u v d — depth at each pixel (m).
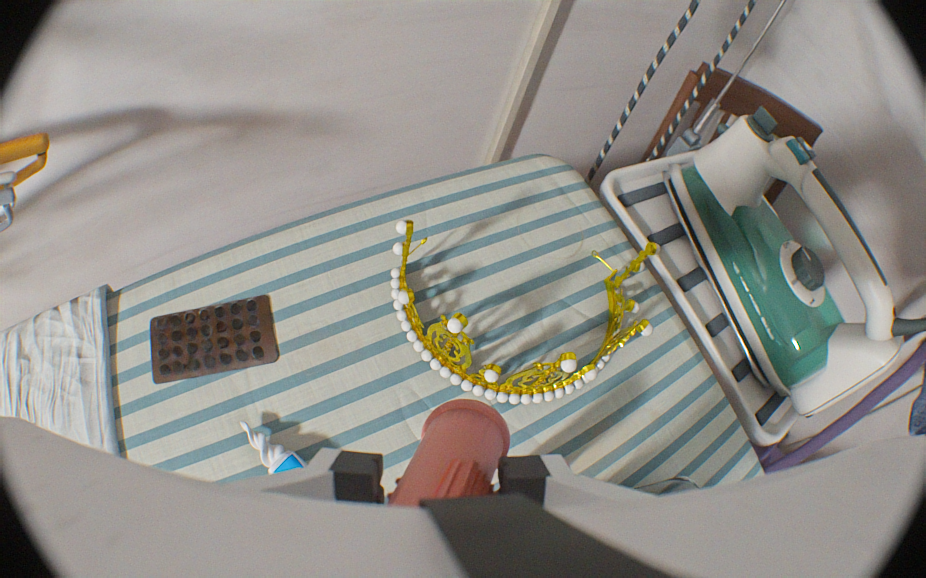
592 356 0.314
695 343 0.344
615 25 0.549
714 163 0.360
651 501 0.056
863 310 0.754
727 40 0.358
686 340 0.338
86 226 0.381
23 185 0.275
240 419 0.244
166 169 0.403
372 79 0.463
